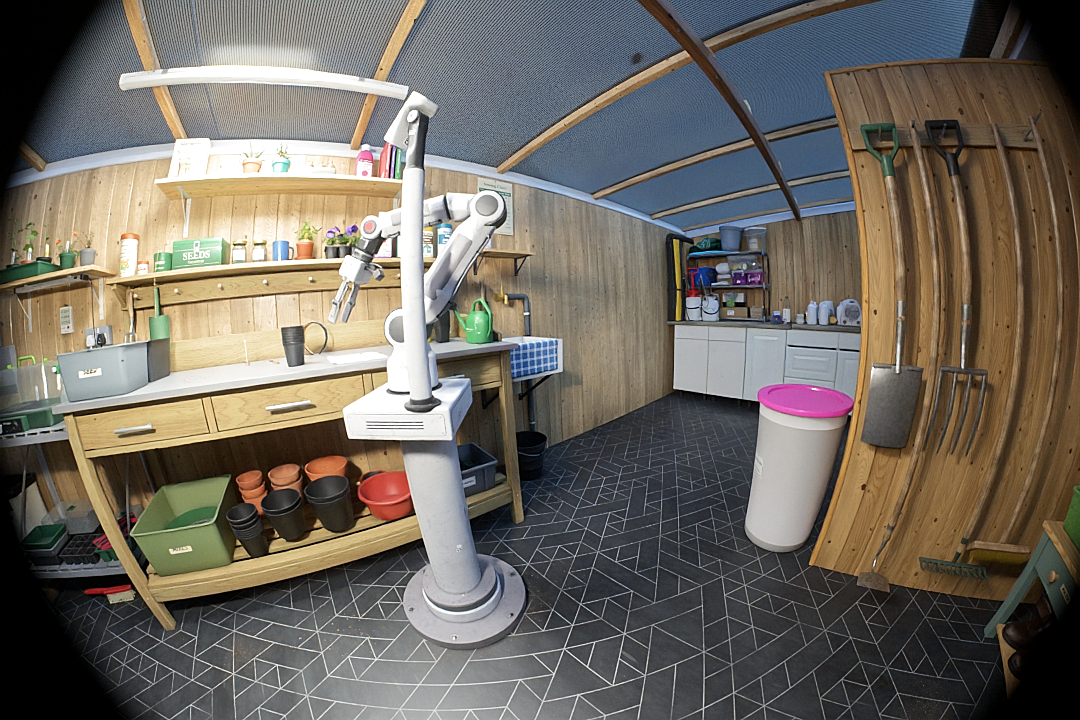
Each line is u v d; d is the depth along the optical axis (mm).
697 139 1694
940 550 483
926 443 573
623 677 628
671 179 2354
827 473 943
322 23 552
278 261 1040
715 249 3391
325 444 1363
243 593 675
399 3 593
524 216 2148
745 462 1910
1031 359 284
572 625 859
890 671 301
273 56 582
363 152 1277
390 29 695
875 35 499
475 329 1410
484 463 1542
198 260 777
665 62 1005
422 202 640
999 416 381
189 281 839
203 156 720
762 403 1128
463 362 1271
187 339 853
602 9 743
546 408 2409
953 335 528
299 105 902
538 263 2265
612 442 2486
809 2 500
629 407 3166
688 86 1178
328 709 385
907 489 588
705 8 681
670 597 942
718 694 500
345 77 808
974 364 468
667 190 2597
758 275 3257
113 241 495
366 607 840
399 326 773
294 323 1243
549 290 2354
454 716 481
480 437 2029
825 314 2321
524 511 1606
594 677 639
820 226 2612
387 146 1289
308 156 1164
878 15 401
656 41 897
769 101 1183
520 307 2187
